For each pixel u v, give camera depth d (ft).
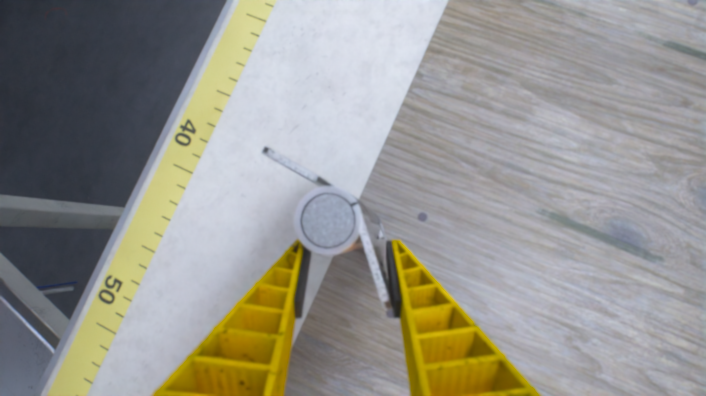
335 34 0.769
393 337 0.683
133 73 4.065
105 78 4.094
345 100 0.750
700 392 0.621
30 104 4.158
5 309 1.206
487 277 0.678
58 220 1.917
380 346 0.684
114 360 0.739
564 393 0.643
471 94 0.720
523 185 0.690
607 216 0.668
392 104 0.739
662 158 0.670
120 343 0.741
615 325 0.646
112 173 3.953
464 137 0.712
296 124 0.755
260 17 0.791
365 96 0.747
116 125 4.013
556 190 0.683
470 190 0.699
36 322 1.220
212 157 0.766
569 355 0.649
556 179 0.685
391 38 0.755
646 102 0.684
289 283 0.407
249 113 0.769
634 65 0.694
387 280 0.422
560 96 0.702
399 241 0.463
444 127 0.718
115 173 3.949
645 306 0.645
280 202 0.740
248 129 0.765
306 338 0.700
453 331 0.323
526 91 0.710
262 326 0.352
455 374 0.295
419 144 0.720
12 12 4.328
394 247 0.449
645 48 0.695
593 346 0.646
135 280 0.752
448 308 0.353
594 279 0.659
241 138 0.764
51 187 4.011
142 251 0.758
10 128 4.150
